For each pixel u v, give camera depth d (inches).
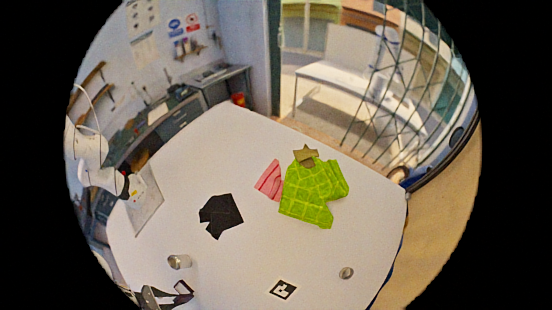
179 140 24.16
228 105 31.74
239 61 59.21
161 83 39.67
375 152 59.47
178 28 29.24
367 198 15.30
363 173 18.14
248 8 32.19
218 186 17.68
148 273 5.43
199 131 25.67
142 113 33.87
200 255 10.82
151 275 5.47
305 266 10.42
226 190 17.31
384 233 11.06
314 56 220.24
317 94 99.57
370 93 40.91
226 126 26.24
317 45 239.58
